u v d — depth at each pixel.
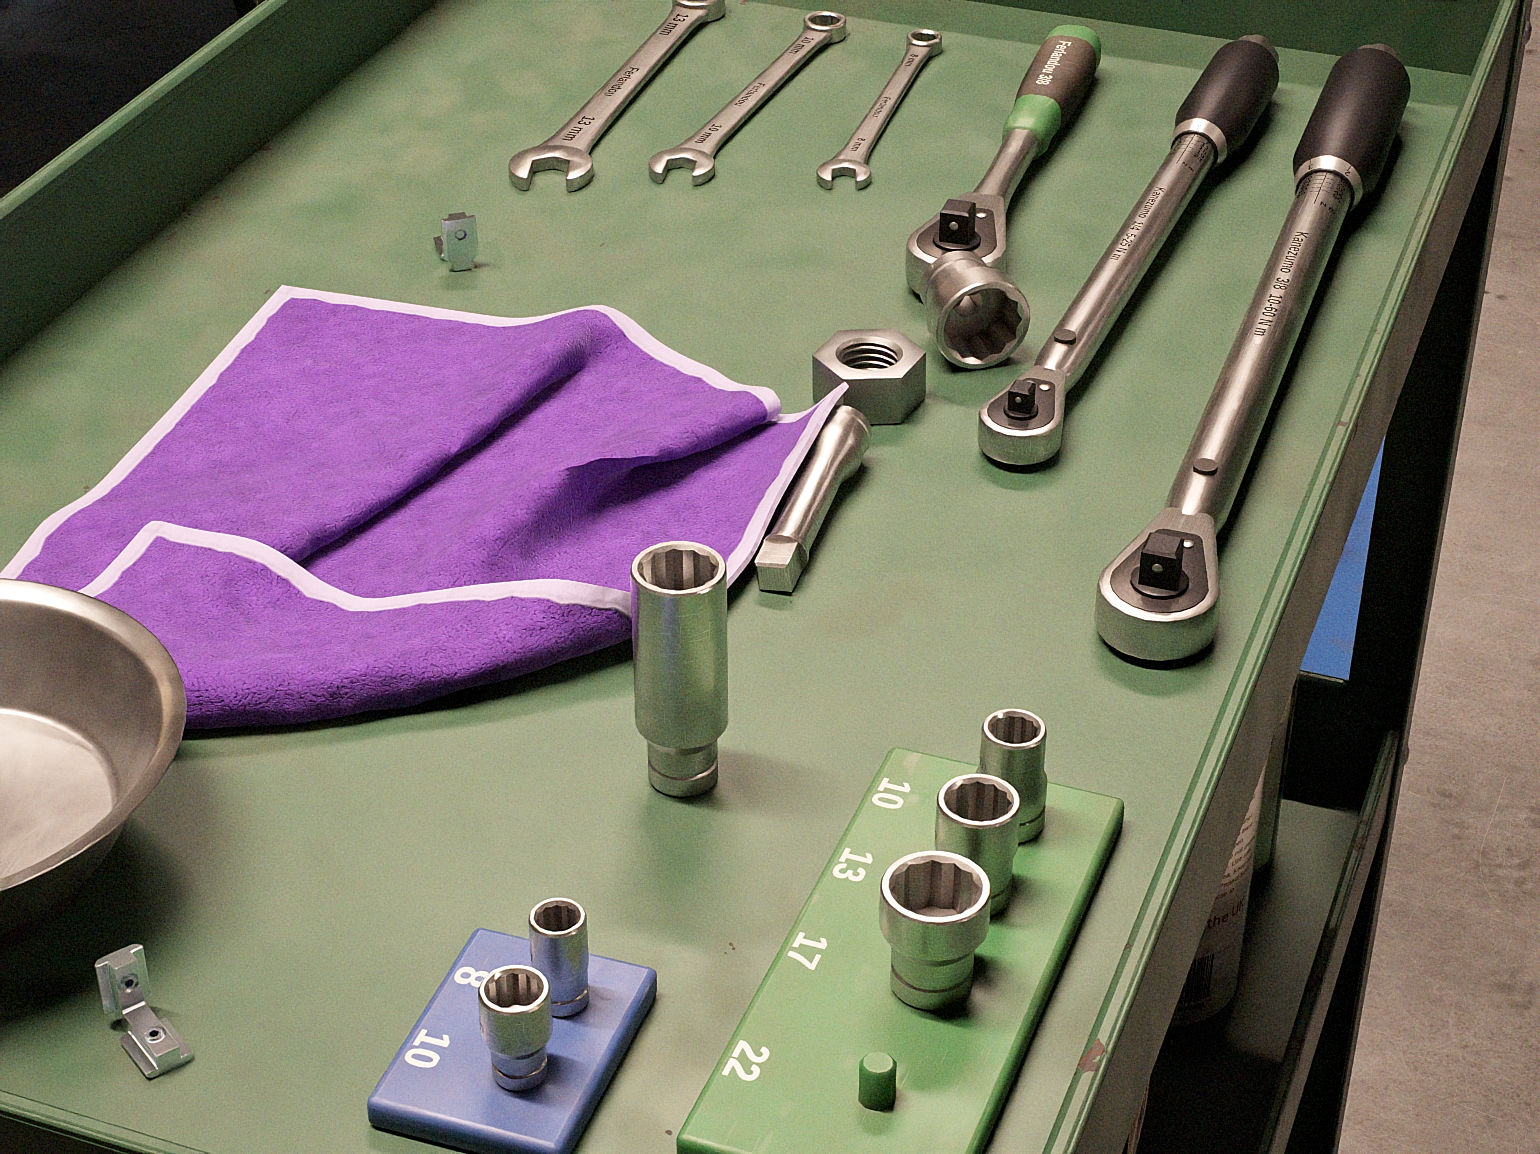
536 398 0.835
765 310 0.885
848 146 0.975
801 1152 0.573
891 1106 0.584
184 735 0.702
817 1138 0.576
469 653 0.708
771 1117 0.581
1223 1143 1.045
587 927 0.642
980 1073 0.592
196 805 0.679
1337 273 0.906
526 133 0.992
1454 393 1.111
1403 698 1.199
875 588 0.756
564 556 0.764
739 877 0.657
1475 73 0.918
